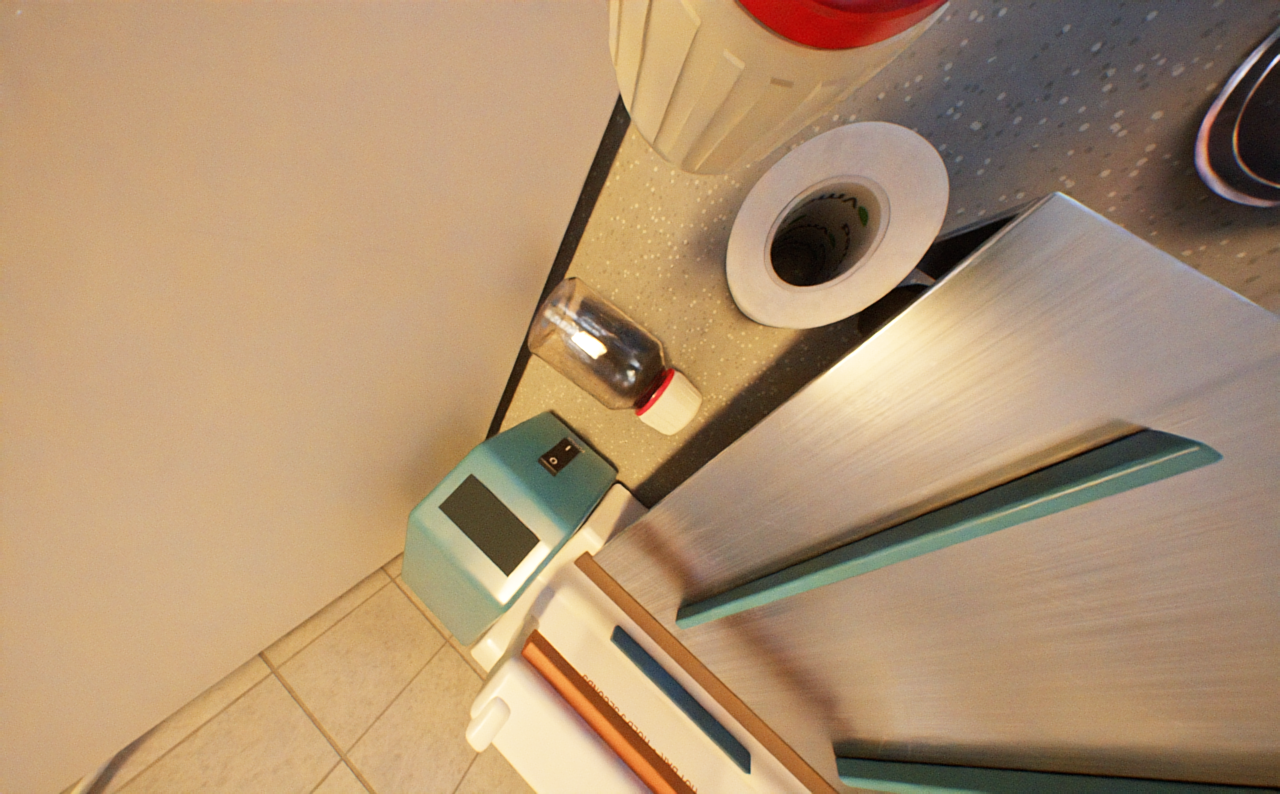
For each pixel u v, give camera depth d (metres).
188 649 0.145
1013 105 0.086
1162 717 0.075
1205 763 0.074
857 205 0.068
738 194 0.124
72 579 0.084
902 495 0.082
